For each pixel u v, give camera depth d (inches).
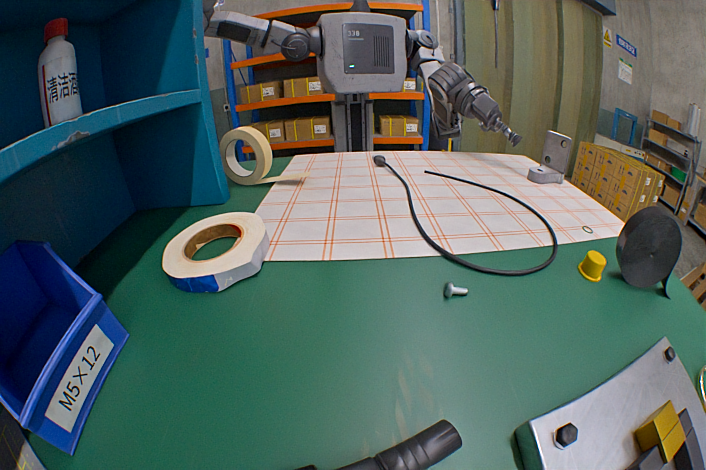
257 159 12.21
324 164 15.33
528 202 9.97
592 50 72.86
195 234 7.85
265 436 3.12
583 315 4.44
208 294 6.16
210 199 11.09
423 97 76.82
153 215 10.72
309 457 2.84
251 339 4.98
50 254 3.16
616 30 61.14
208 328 5.16
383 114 103.74
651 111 78.80
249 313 5.65
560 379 3.27
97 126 3.84
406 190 11.20
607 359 3.14
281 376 4.23
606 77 79.47
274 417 3.46
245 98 78.77
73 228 6.81
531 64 84.24
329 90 31.26
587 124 94.40
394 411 3.55
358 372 4.31
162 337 4.73
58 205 5.90
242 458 2.68
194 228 8.21
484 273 6.44
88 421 2.14
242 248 6.99
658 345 2.22
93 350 3.18
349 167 14.58
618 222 7.83
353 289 6.33
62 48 2.92
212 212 10.55
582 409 2.19
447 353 4.48
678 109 51.47
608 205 60.97
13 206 3.36
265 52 24.61
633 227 4.31
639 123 87.76
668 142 68.83
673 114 57.63
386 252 7.52
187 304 5.78
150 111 5.81
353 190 11.63
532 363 3.82
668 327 2.71
